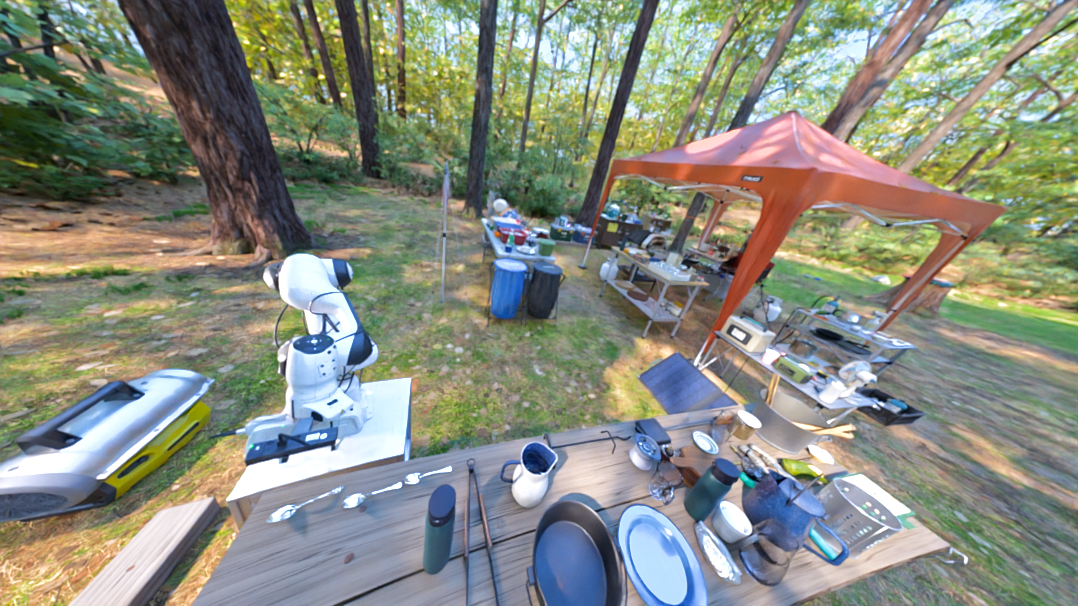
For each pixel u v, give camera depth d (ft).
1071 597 6.215
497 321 10.185
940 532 6.554
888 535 2.919
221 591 2.047
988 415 11.479
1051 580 6.378
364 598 2.064
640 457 3.284
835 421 7.176
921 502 7.108
